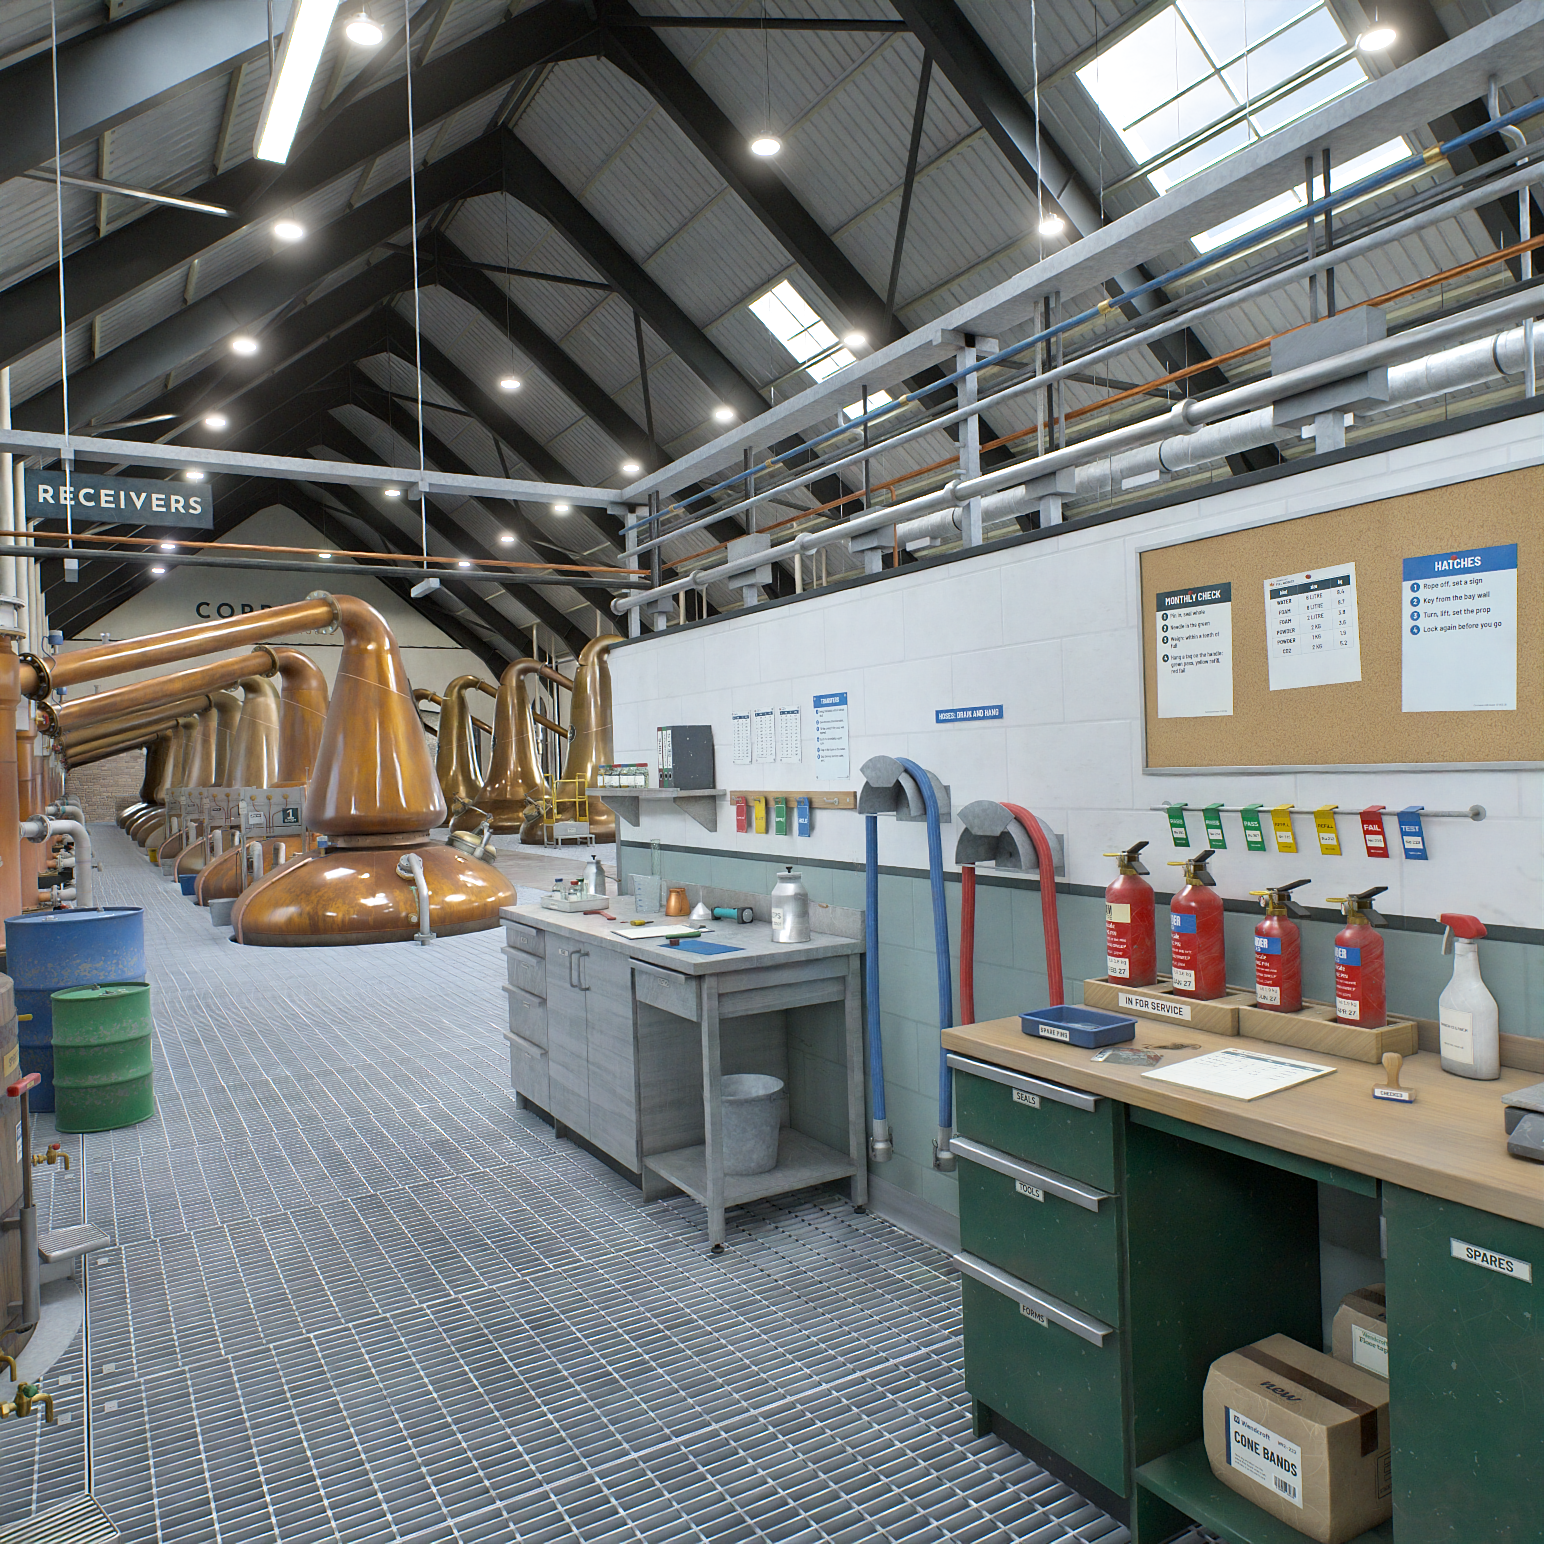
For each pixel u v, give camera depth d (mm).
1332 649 2398
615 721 5615
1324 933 2446
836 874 4014
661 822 5205
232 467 4663
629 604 5419
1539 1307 1541
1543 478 2048
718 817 4741
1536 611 2063
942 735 3503
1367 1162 1716
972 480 3346
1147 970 2680
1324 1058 2220
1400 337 2262
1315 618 2429
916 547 18901
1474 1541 1622
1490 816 2152
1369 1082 2052
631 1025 4014
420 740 11647
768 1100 3800
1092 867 3000
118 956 5540
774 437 4490
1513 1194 1541
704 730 4717
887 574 3703
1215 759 2653
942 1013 3378
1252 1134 1884
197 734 25194
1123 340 2881
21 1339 3107
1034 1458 2467
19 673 8158
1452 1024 2082
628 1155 4068
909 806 3645
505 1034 5113
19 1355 3071
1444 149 2210
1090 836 3003
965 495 3375
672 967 3665
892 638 3703
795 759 4214
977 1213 2511
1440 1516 1663
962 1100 2543
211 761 25015
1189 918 2524
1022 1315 2398
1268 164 2513
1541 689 2060
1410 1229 1688
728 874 4682
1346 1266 2424
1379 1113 1878
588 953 4328
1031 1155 2362
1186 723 2719
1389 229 2295
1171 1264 2234
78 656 8712
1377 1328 2137
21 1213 3039
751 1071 4231
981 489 3314
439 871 11075
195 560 4434
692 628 4878
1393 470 2291
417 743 11578
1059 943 3005
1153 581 2790
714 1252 3577
